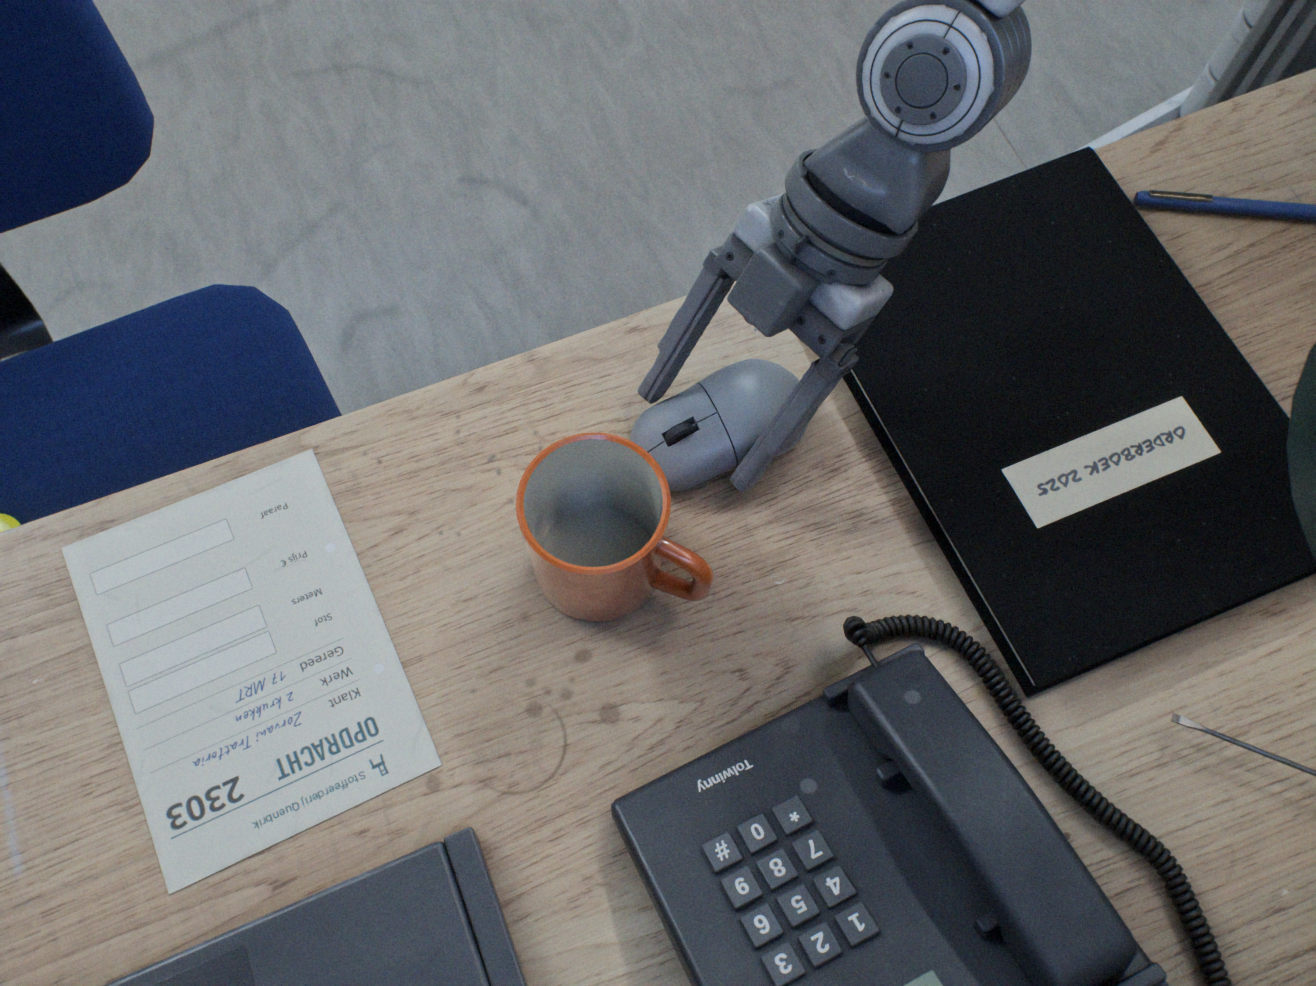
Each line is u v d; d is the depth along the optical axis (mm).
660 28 1847
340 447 751
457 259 1683
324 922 625
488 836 660
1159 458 728
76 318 1638
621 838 660
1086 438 733
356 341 1630
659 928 643
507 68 1814
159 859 654
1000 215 796
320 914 627
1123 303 770
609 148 1759
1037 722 688
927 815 625
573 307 1654
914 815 625
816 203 596
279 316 1100
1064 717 689
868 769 642
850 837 622
